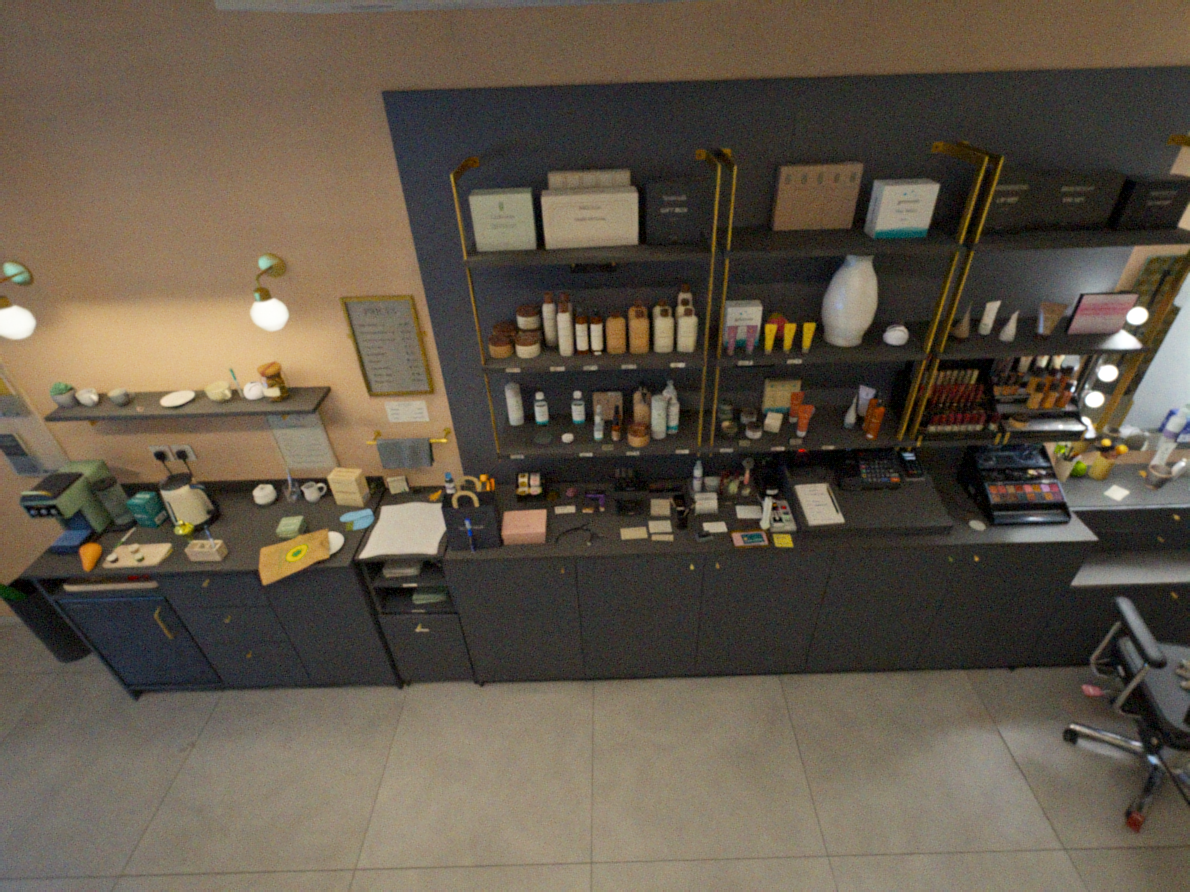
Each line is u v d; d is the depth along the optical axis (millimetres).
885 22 1774
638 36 1785
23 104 1862
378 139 1933
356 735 2711
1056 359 2341
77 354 2352
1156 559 2601
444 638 2669
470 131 1905
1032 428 2270
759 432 2322
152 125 1900
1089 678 2844
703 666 2789
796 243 1910
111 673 2753
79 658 3074
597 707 2791
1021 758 2549
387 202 2044
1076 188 1866
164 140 1925
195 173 1983
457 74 1833
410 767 2587
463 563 2375
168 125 1901
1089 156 1975
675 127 1907
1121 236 1880
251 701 2863
